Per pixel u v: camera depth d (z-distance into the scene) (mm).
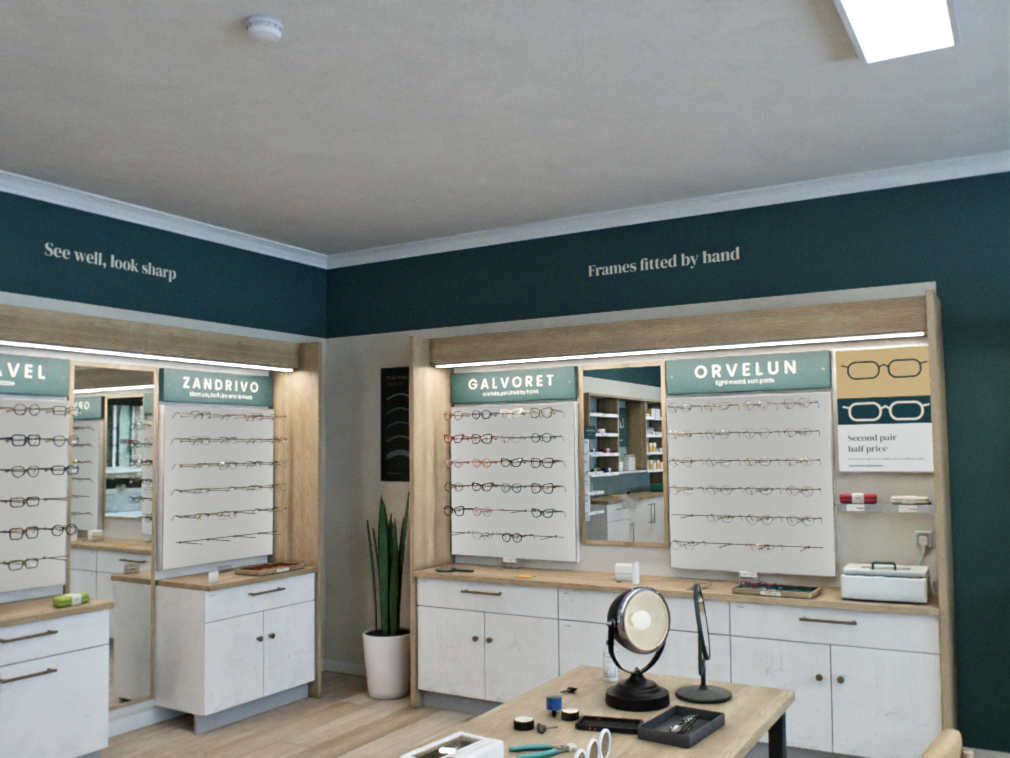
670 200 4614
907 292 4085
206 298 5029
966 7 2564
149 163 3905
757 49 2847
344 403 5769
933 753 1695
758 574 4343
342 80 3058
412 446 4952
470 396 5206
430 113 3375
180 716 4713
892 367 4049
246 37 2722
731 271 4517
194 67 2929
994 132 3615
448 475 5227
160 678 4564
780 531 4252
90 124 3421
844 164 4034
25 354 4074
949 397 3968
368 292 5722
